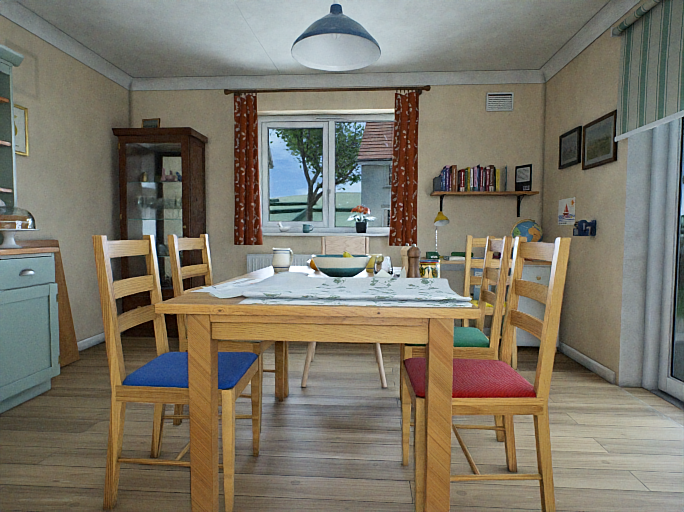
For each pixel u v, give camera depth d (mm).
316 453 1855
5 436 1996
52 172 3143
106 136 3779
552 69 3676
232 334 1298
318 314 1176
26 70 2899
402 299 1218
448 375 1247
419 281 1552
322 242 3015
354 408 2333
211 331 1302
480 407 1351
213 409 1324
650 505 1509
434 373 1249
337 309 1172
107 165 3796
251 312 1189
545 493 1371
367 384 2705
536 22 2946
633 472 1718
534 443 1952
